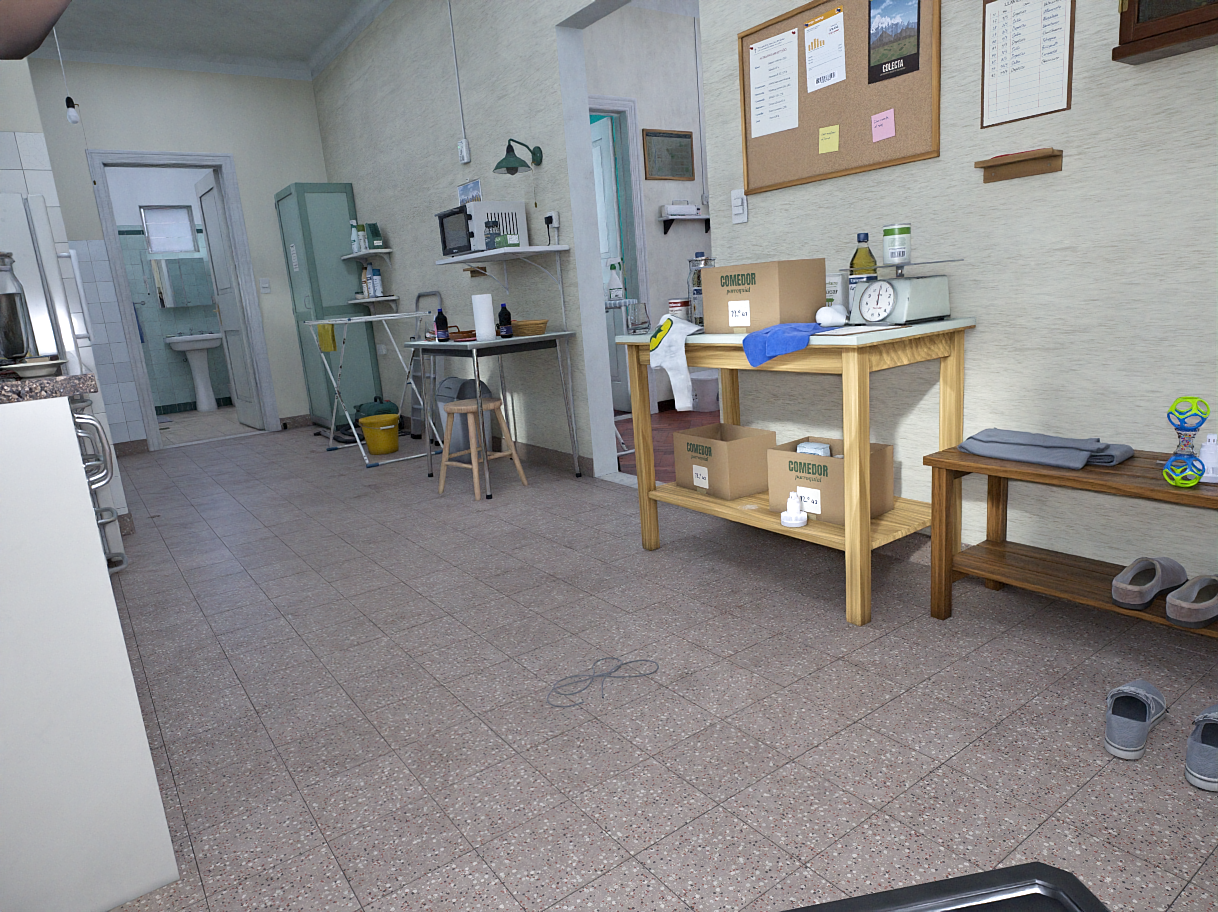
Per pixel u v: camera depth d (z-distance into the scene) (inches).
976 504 90.18
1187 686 65.70
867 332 76.79
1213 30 61.04
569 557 110.46
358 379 246.90
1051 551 82.28
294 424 260.06
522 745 65.12
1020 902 25.00
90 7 192.02
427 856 52.95
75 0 187.27
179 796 62.00
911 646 76.55
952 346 85.50
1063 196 76.43
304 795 60.79
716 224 115.62
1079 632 76.54
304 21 212.76
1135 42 65.34
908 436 95.83
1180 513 73.41
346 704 74.32
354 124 227.21
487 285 178.66
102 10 194.41
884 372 96.88
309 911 48.93
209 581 112.91
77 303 133.69
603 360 154.21
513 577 104.40
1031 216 79.21
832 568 98.44
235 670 83.50
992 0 78.18
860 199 94.98
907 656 74.65
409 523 134.46
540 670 77.89
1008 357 83.88
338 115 236.58
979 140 82.00
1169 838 49.10
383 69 202.99
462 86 170.43
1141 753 56.76
